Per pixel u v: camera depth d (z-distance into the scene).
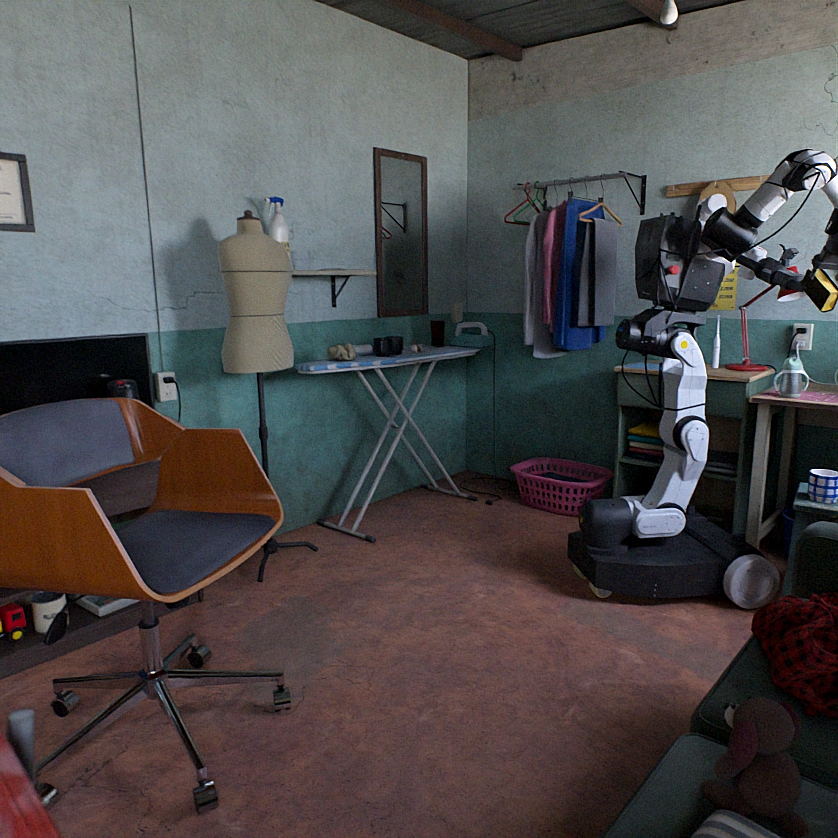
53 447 1.690
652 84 3.201
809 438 2.993
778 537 3.089
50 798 1.541
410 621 2.414
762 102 2.907
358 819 1.524
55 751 1.582
